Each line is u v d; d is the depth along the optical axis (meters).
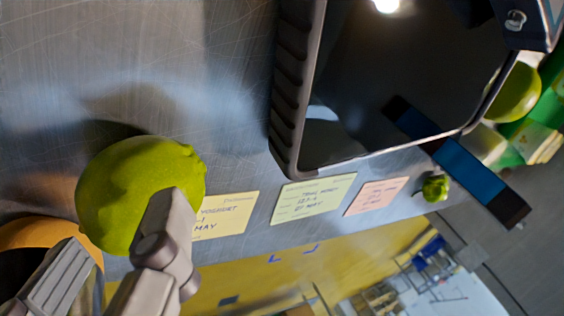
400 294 5.988
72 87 0.115
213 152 0.181
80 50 0.106
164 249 0.060
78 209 0.113
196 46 0.129
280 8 0.132
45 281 0.073
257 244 0.297
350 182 0.285
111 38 0.109
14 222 0.136
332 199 0.294
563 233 0.675
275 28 0.139
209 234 0.242
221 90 0.152
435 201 0.365
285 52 0.128
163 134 0.155
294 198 0.260
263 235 0.288
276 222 0.277
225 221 0.238
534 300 0.733
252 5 0.126
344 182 0.280
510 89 0.220
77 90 0.117
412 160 0.320
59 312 0.072
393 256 5.063
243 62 0.145
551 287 0.691
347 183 0.284
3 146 0.114
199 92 0.147
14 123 0.111
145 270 0.055
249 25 0.132
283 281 3.217
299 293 3.936
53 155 0.132
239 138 0.182
